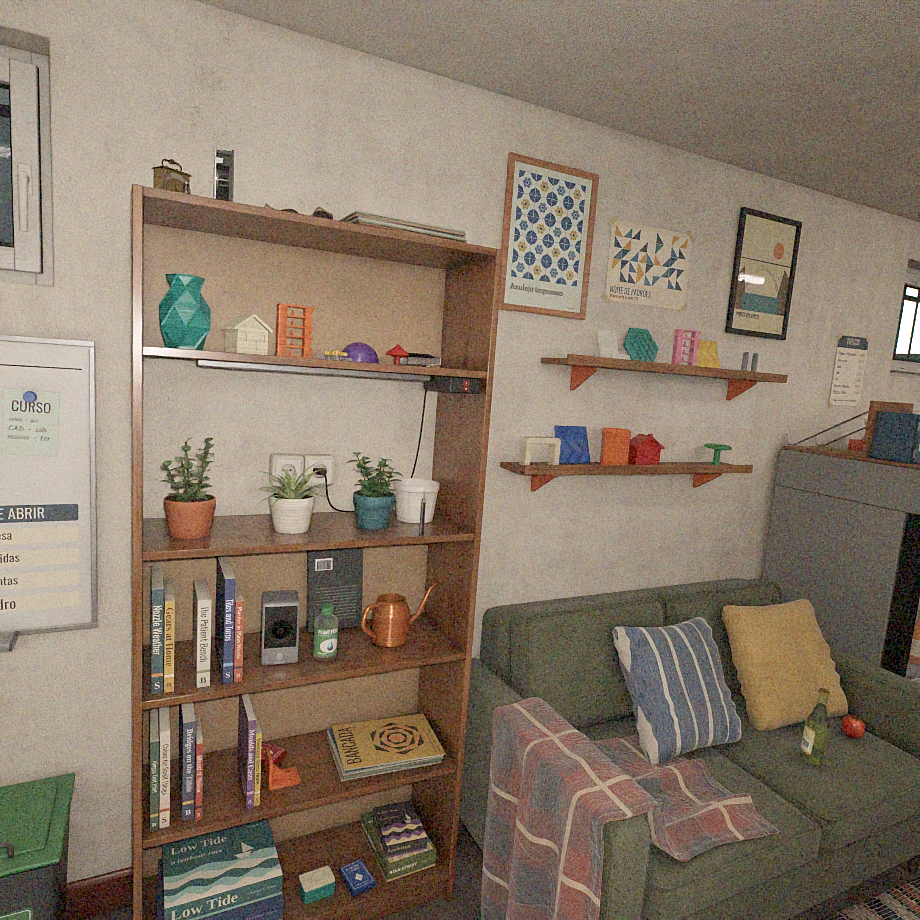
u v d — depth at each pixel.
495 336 1.564
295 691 1.788
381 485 1.628
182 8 1.438
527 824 1.457
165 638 1.356
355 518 1.700
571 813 1.346
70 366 1.435
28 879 1.287
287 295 1.611
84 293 1.440
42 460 1.439
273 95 1.550
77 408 1.454
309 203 1.627
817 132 1.917
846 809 1.661
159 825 1.417
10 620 1.460
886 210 2.640
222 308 1.547
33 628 1.482
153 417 1.543
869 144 1.978
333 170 1.641
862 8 1.298
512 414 1.999
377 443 1.812
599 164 1.997
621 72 1.636
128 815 1.665
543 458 2.078
